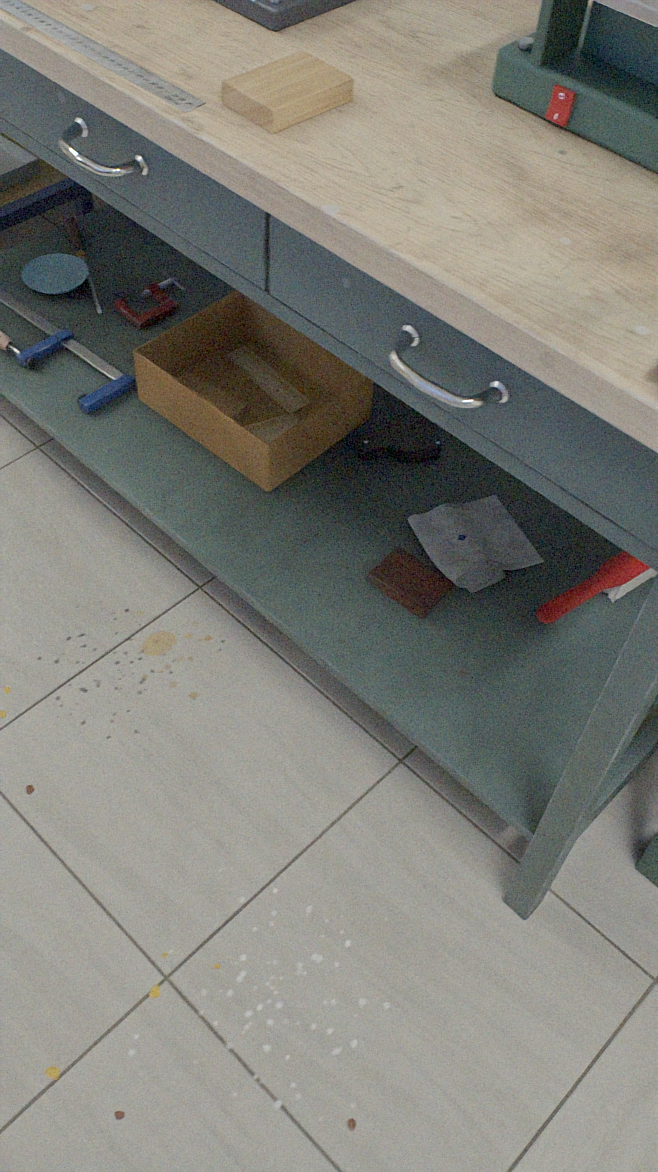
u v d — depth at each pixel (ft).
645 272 2.691
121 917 4.480
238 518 5.073
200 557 4.930
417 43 3.443
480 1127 4.039
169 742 5.026
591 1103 4.113
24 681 5.198
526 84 3.128
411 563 4.856
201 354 5.749
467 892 4.631
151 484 5.184
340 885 4.621
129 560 5.718
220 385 5.652
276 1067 4.137
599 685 4.569
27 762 4.920
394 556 4.878
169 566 5.706
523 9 3.651
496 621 4.761
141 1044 4.164
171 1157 3.919
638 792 4.987
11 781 4.854
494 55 3.417
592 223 2.821
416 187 2.888
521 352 2.568
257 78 3.085
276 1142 3.970
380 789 4.926
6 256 6.303
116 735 5.035
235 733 5.075
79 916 4.474
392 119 3.118
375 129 3.076
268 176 2.889
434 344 2.935
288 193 2.864
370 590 4.835
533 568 4.971
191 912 4.510
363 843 4.751
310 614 4.731
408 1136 4.007
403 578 4.797
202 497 5.147
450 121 3.129
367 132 3.062
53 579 5.608
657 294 2.633
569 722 4.443
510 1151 3.992
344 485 5.249
